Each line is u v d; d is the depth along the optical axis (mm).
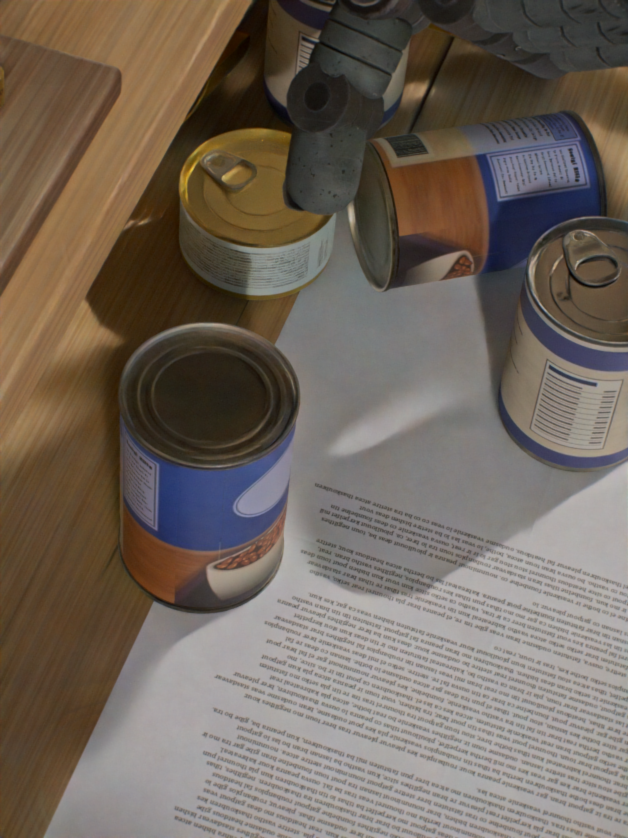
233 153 1097
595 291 988
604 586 1006
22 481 1018
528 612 994
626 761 951
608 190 1157
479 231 1060
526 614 994
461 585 1001
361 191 1094
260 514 935
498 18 839
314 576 998
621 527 1026
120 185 634
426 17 852
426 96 1200
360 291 1101
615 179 1162
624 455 1041
